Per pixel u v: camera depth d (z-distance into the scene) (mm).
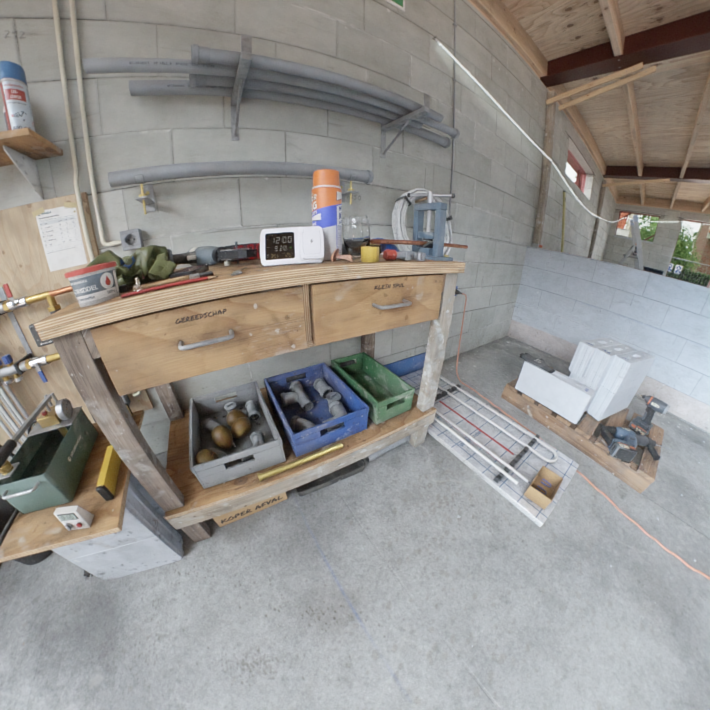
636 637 317
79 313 308
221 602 539
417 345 1709
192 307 433
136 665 328
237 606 537
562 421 1123
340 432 887
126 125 485
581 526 685
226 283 440
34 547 276
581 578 520
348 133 876
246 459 774
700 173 1521
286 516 846
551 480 857
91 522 369
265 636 472
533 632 426
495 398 1506
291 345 587
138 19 328
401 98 677
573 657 337
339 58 680
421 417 1031
